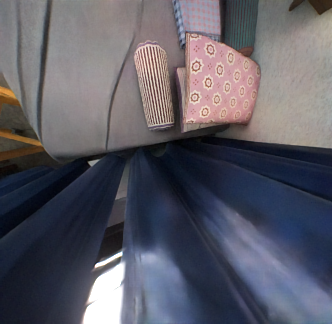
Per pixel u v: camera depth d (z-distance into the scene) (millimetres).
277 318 95
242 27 464
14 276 97
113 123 480
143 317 72
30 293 96
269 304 104
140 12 390
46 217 161
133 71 449
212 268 88
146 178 250
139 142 565
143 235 124
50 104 369
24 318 84
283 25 457
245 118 547
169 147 663
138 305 79
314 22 377
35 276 105
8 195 235
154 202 163
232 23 484
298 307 95
